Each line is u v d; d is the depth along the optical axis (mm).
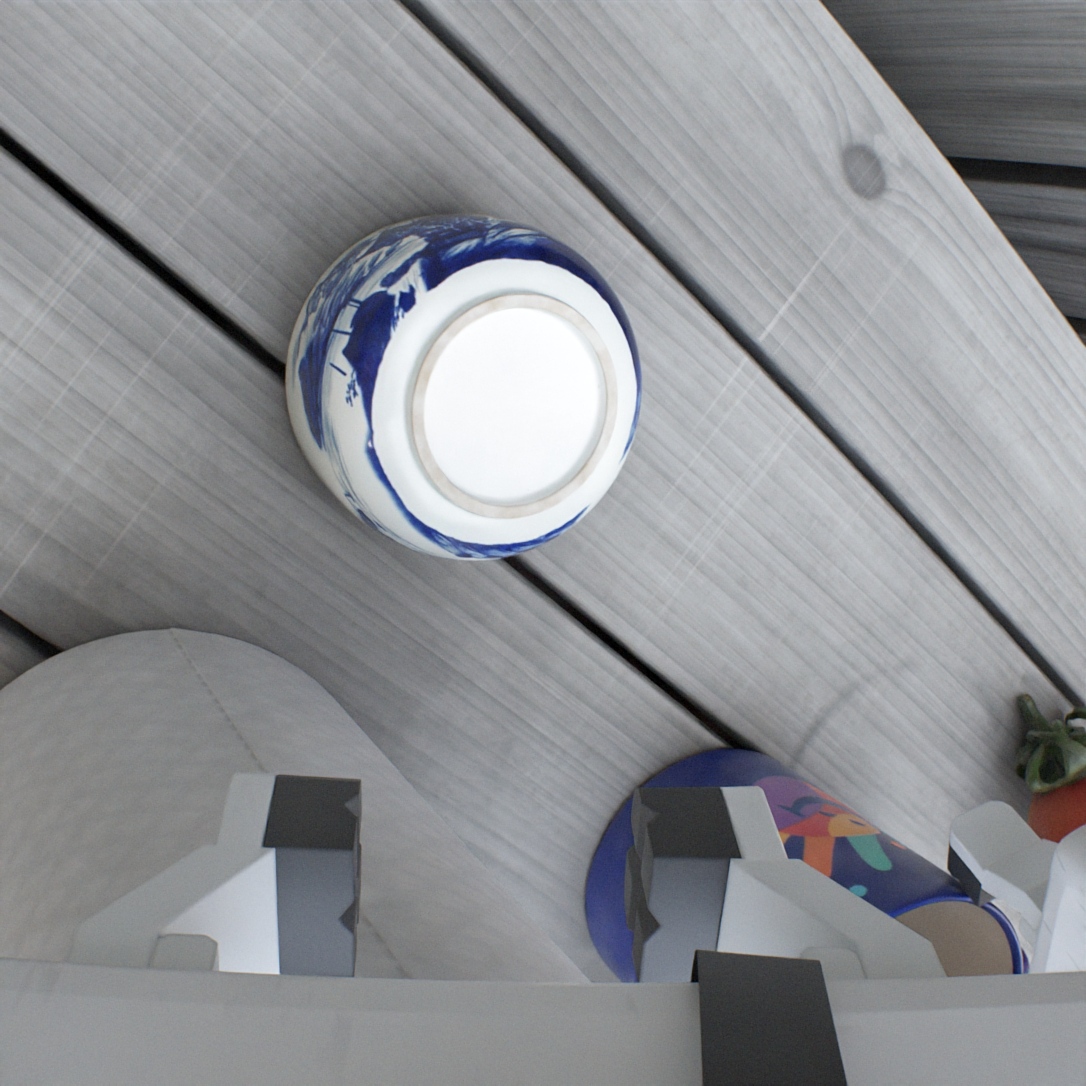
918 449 440
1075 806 462
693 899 155
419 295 310
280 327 343
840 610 442
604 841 419
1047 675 507
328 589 366
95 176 315
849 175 404
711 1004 114
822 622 440
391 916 225
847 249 410
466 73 347
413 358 311
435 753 392
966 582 474
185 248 328
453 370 315
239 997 113
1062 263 647
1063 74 512
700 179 383
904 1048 113
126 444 334
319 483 358
